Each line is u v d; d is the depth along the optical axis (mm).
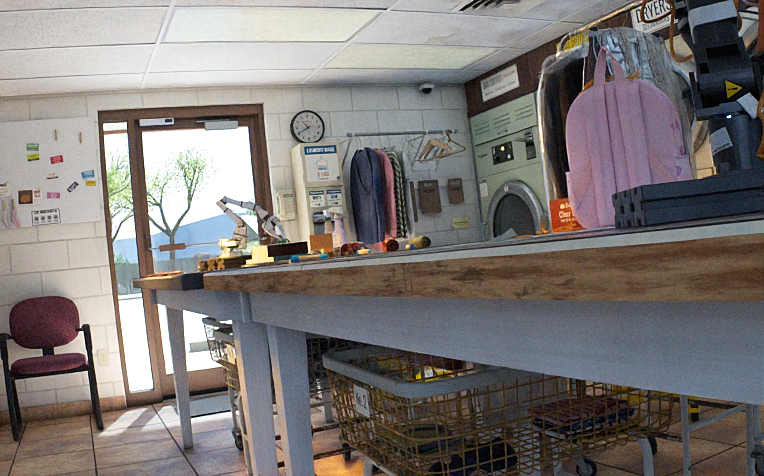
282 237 2810
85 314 4649
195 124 5184
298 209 5281
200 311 2313
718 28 748
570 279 505
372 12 3963
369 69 5222
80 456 3435
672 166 1433
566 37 2557
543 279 535
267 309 1723
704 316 524
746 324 486
